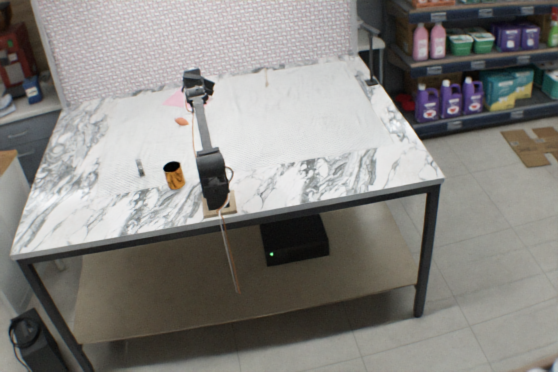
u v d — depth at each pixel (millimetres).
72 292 2965
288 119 2509
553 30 3661
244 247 2820
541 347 2342
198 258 2783
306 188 2074
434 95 3768
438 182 2059
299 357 2498
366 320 2638
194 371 2478
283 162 2228
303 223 2766
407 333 2541
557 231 2970
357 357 2463
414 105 3953
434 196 2115
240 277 2647
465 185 3420
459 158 3668
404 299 2719
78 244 1938
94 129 2650
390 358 2434
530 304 2568
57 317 2179
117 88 2936
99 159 2405
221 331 2669
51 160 2452
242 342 2602
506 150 3696
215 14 2781
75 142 2565
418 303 2534
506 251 2899
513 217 3120
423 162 2139
